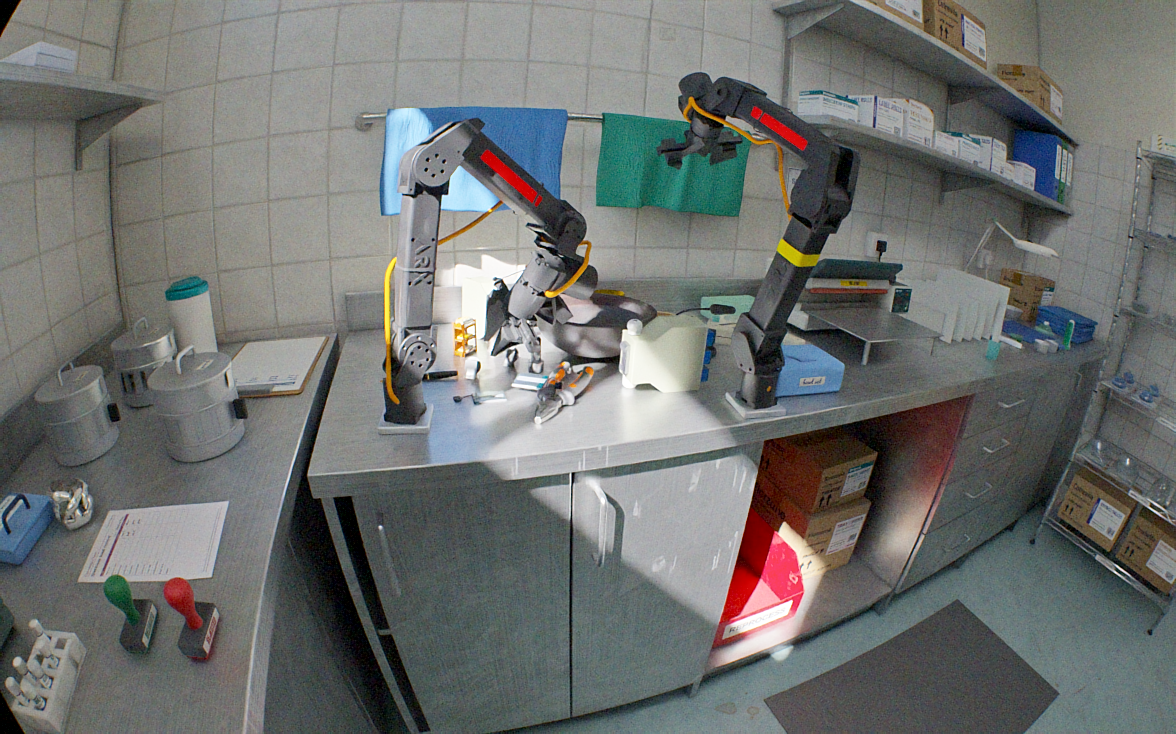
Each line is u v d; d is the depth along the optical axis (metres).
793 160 1.429
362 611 0.762
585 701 1.040
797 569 1.359
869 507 1.567
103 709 0.202
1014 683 1.097
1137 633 1.096
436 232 0.683
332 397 0.821
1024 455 1.520
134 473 0.516
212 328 0.878
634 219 1.328
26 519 0.317
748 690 1.252
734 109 0.776
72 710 0.180
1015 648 1.238
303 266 1.064
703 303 1.402
